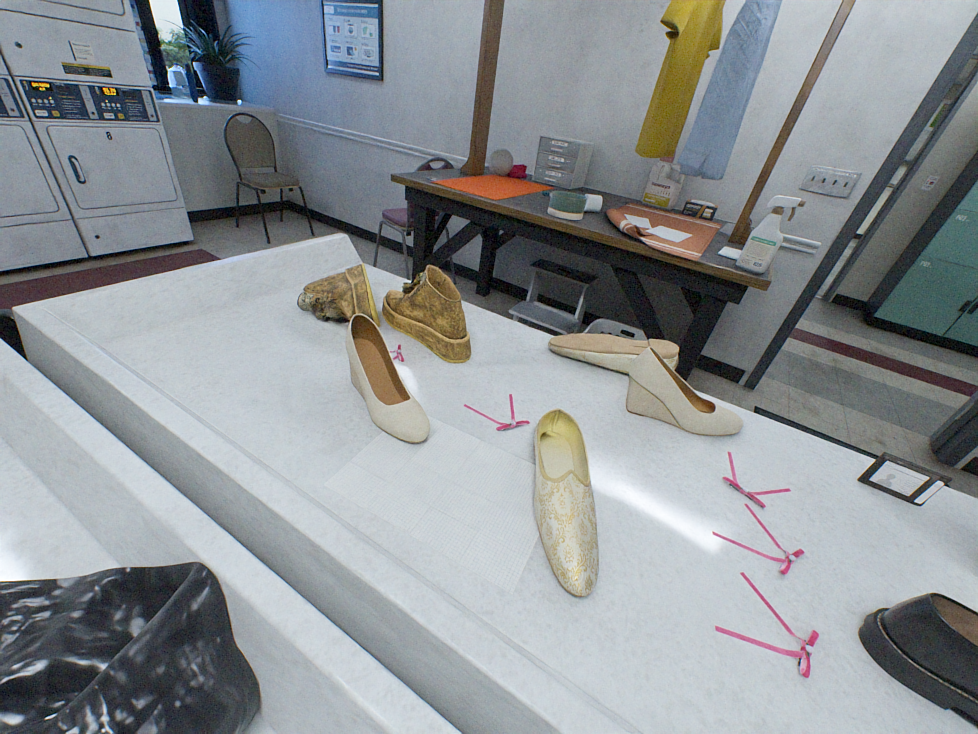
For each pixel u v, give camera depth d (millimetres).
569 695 337
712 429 760
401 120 3202
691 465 702
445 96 2915
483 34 2051
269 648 355
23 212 2472
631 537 566
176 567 404
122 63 2563
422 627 370
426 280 837
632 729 361
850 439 2265
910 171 3561
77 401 675
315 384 751
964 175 3320
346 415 694
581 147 2327
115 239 2891
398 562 447
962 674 413
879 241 3857
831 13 1768
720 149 1662
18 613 399
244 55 3871
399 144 3279
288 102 3805
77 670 356
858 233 7493
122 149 2724
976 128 3273
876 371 3024
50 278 2591
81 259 2831
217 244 3406
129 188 2837
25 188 2439
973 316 3383
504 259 3204
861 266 4001
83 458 477
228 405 677
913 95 1736
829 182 1988
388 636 406
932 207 3581
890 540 621
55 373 686
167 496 439
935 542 629
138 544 434
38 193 2491
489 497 590
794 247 2161
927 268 3418
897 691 446
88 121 2544
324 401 716
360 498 561
